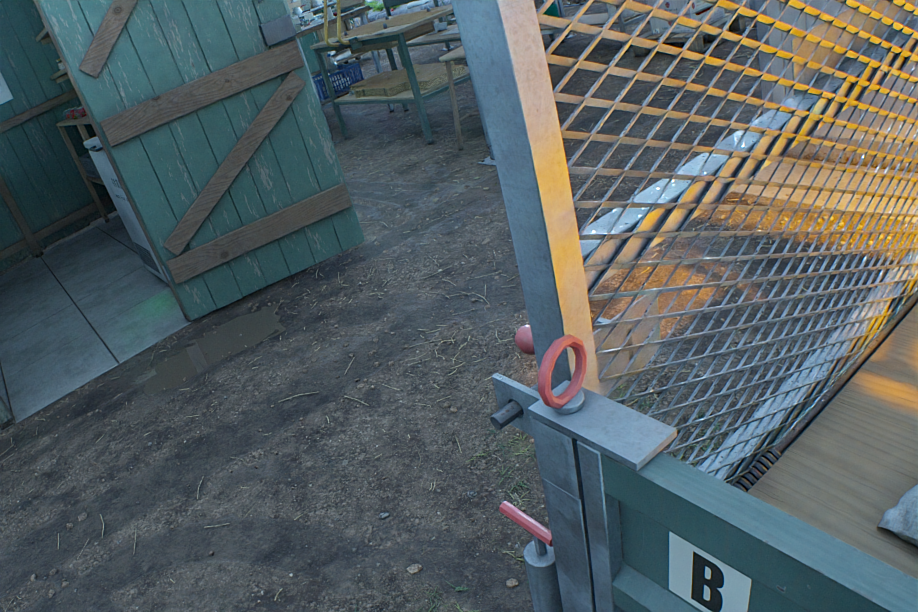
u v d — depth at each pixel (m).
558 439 0.453
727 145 0.530
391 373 2.159
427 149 4.097
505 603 1.316
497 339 2.105
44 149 5.222
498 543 1.446
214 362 2.673
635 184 2.687
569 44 5.449
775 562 0.318
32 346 3.617
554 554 0.545
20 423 2.850
